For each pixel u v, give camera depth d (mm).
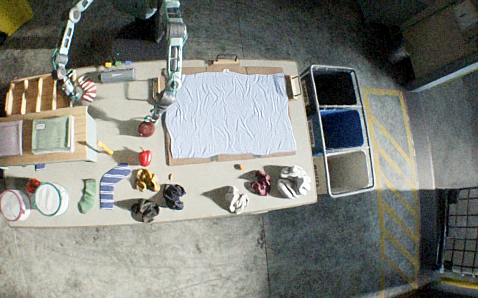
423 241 3062
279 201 1706
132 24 2232
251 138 1707
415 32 3011
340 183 2347
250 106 1735
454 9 2161
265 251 2514
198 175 1606
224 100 1699
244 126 1707
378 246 2847
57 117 1141
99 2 2424
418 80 3039
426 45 2876
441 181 3298
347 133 2206
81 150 1196
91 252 2111
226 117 1687
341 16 3188
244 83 1748
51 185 1243
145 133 1509
